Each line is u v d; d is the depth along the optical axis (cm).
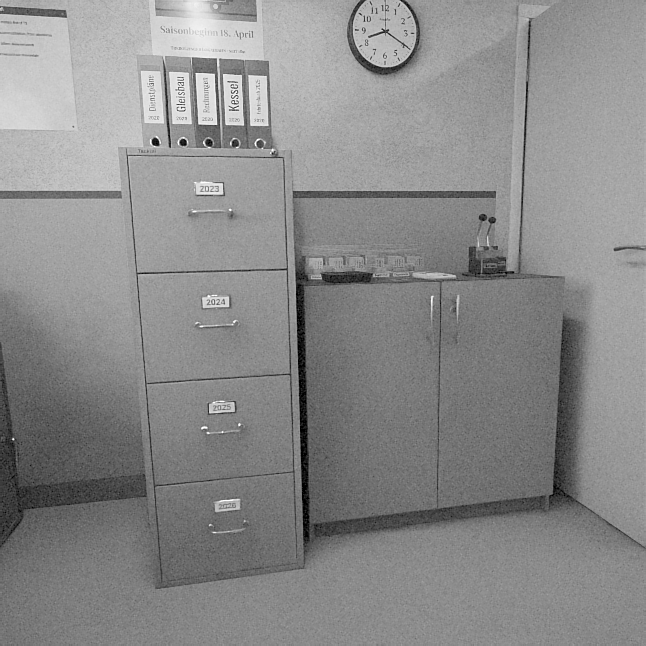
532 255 213.9
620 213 166.2
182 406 142.4
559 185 194.8
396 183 207.1
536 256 211.2
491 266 179.8
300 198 200.7
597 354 179.8
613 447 174.7
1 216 181.6
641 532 164.7
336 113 198.2
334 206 203.7
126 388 199.4
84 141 182.9
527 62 208.9
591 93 175.9
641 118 156.1
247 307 141.5
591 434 185.0
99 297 192.2
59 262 187.6
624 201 164.3
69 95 179.4
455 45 202.8
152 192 132.1
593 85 174.8
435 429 172.0
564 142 190.7
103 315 193.5
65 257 187.7
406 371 166.7
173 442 143.5
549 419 180.0
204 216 135.5
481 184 214.1
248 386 145.1
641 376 161.4
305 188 200.4
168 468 144.4
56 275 188.1
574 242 188.3
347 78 196.9
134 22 180.0
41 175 182.0
